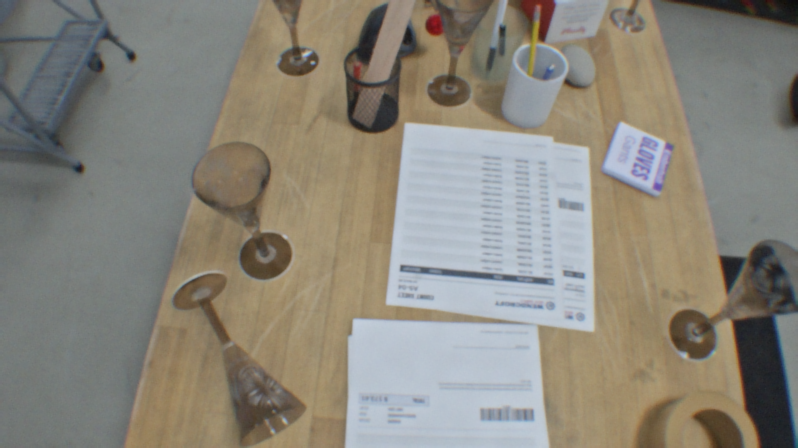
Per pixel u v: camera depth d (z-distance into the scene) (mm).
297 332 612
